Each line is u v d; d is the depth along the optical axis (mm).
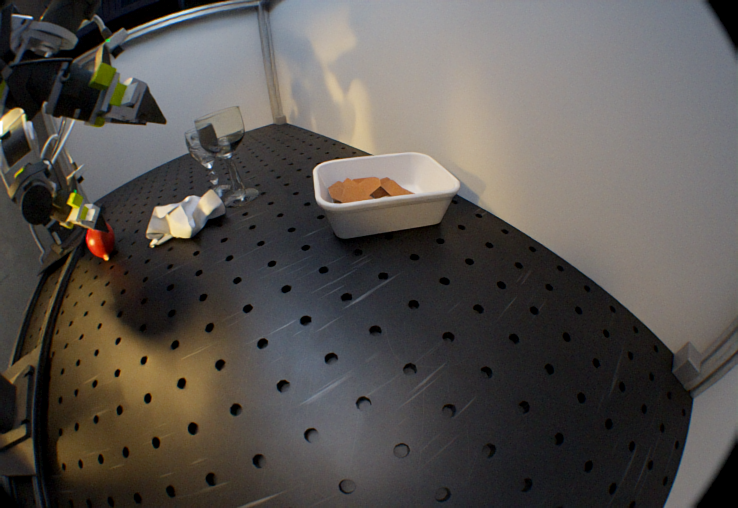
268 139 774
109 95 122
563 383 154
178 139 776
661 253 133
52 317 202
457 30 248
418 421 159
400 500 111
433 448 140
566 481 84
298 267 298
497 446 130
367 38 391
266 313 248
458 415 158
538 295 236
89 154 536
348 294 267
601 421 110
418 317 235
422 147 431
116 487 72
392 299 255
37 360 119
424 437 148
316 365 203
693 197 77
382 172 403
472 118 315
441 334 218
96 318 227
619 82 115
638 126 119
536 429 131
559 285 242
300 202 418
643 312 164
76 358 169
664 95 71
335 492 118
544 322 209
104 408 135
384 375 193
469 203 389
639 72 86
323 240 335
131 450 112
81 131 466
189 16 490
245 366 201
